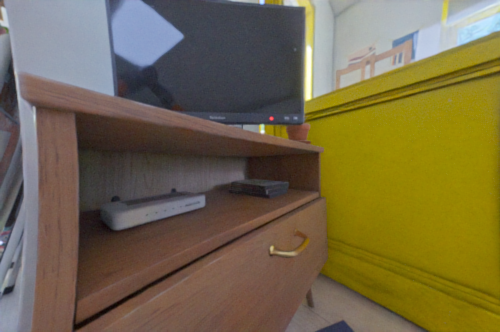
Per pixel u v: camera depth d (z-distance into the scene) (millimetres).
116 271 169
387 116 591
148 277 172
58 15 395
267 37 434
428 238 532
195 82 416
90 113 133
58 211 127
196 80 417
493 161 455
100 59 439
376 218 618
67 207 130
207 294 202
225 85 424
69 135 131
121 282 156
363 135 640
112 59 398
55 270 127
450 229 503
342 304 607
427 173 528
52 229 125
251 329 265
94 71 430
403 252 572
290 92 442
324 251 565
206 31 418
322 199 560
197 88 417
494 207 456
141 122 157
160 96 408
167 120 172
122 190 448
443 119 507
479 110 468
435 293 508
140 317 150
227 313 227
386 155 593
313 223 489
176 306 174
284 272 350
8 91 454
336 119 709
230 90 426
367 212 636
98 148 382
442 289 510
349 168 676
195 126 197
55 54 388
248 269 261
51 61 383
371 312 583
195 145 332
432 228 526
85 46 421
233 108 427
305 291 433
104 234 260
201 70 418
